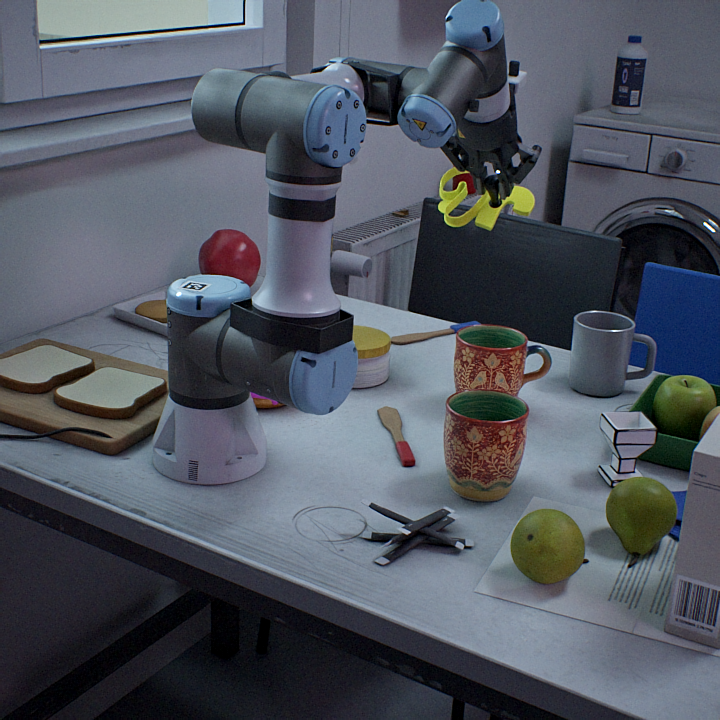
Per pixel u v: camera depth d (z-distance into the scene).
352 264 2.157
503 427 1.198
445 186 2.706
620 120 3.008
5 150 1.516
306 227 1.108
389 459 1.327
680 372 1.877
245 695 2.092
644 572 1.120
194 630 2.218
